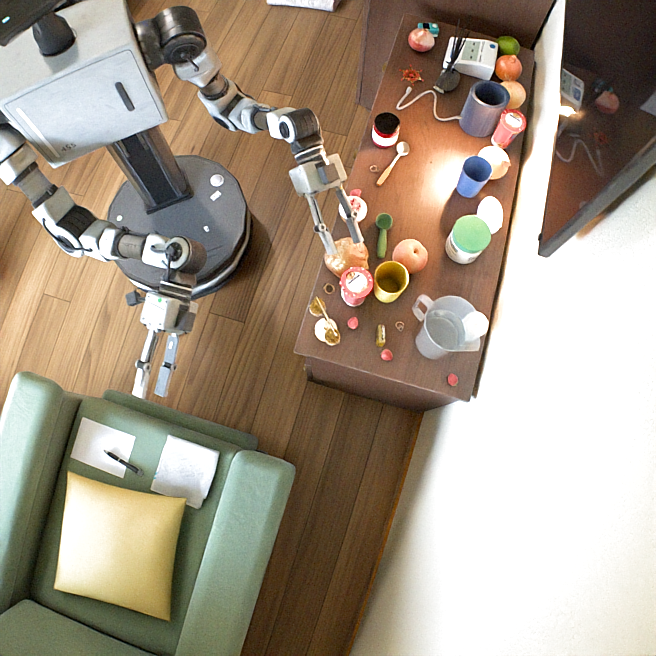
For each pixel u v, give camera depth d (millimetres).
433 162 1293
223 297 1982
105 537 1250
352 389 1696
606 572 443
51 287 1988
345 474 1852
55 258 2014
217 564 1189
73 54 812
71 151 1025
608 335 608
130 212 1777
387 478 1849
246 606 1175
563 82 826
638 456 462
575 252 796
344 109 2159
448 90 1321
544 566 580
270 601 1753
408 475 1739
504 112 1205
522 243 1143
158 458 1401
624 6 566
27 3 626
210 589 1176
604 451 536
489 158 1215
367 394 1712
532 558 622
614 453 512
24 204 2067
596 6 691
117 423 1419
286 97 2171
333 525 1814
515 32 1429
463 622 770
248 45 2237
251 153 2111
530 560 625
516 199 1304
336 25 2266
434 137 1309
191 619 1163
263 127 1128
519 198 1273
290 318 1967
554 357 776
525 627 562
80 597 1311
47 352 1933
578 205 641
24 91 803
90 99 905
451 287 1225
